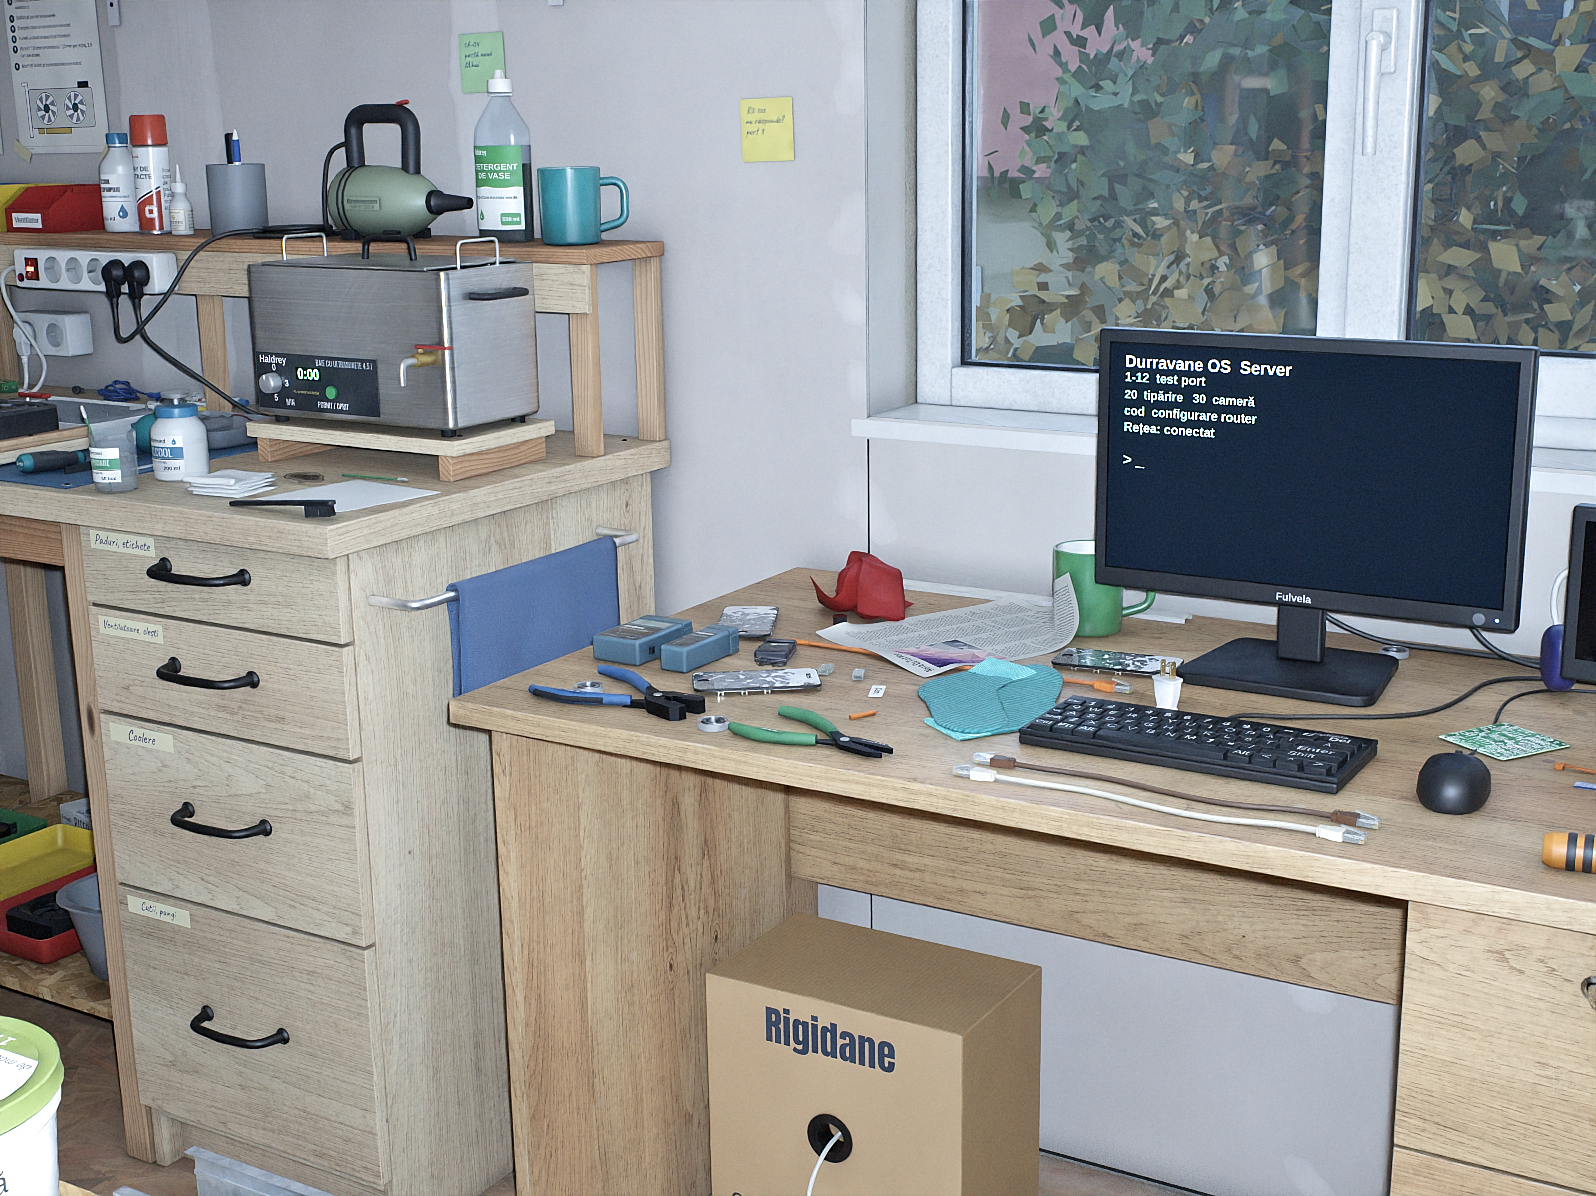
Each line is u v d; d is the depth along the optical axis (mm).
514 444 2489
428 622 2337
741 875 2504
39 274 2941
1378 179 2234
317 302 2450
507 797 2086
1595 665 1861
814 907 2675
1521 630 2159
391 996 2356
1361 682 2015
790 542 2620
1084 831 1697
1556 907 1504
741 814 2488
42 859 3146
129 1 3024
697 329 2623
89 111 3117
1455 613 1973
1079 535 2404
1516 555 1931
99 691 2455
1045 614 2324
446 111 2758
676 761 1908
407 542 2290
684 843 2384
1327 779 1723
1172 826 1659
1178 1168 2523
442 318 2356
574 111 2649
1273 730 1837
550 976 2185
